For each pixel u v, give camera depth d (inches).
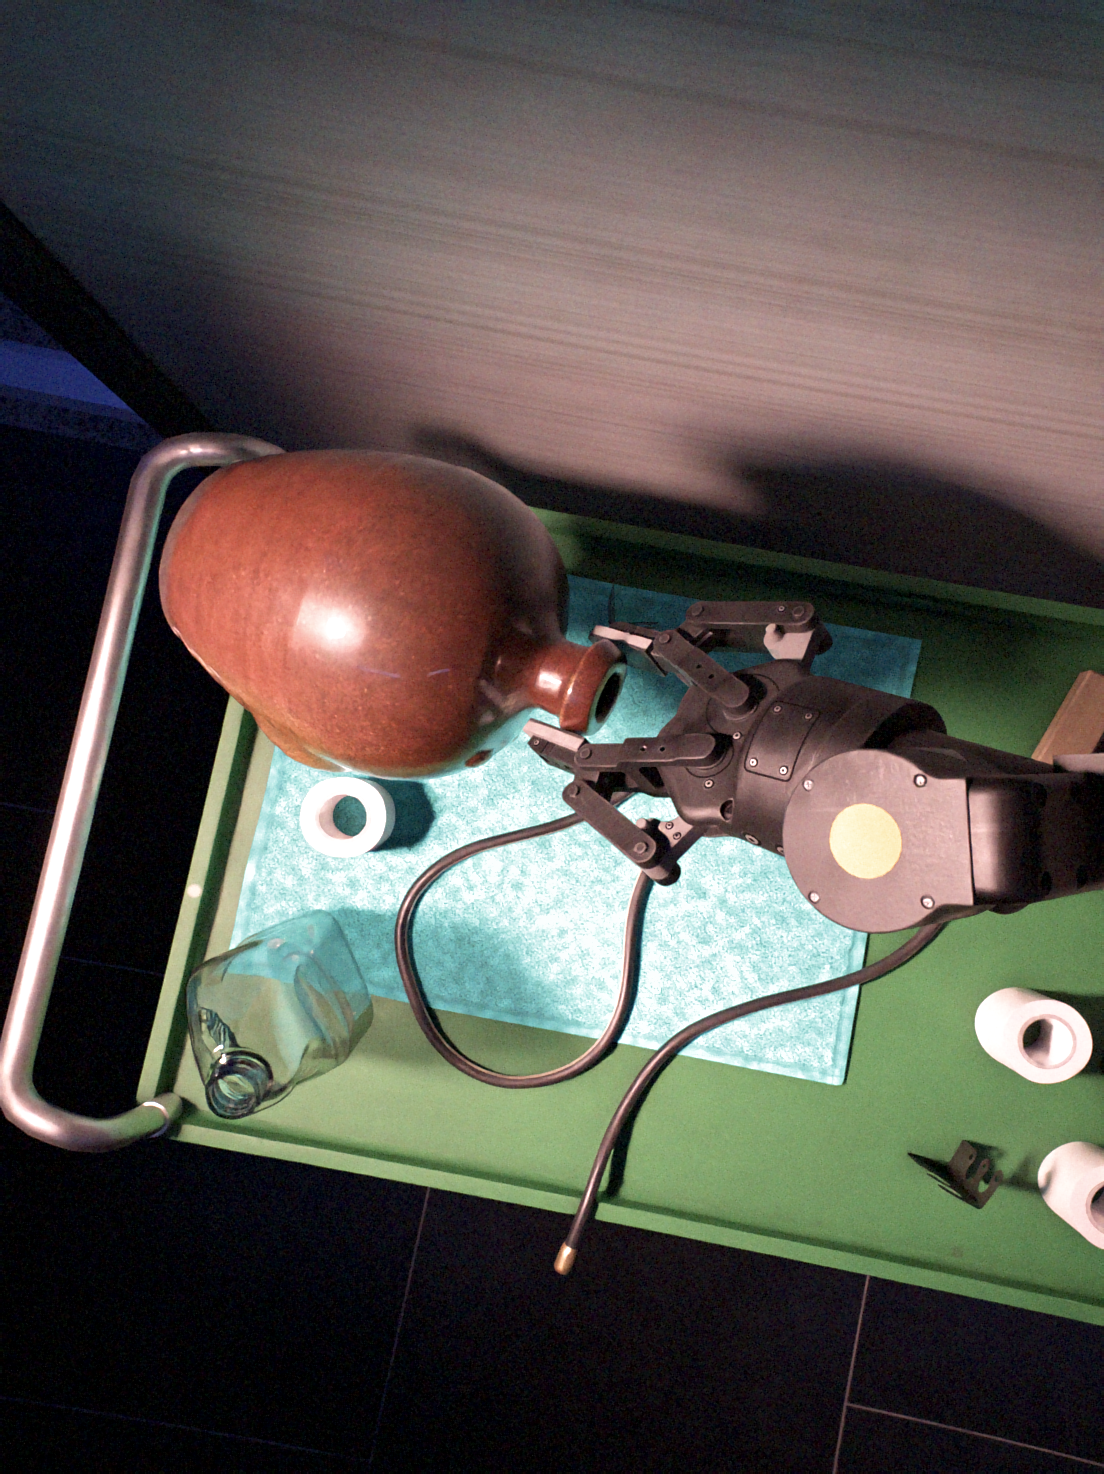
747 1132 33.32
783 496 40.21
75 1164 65.22
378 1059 33.39
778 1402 64.75
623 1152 33.30
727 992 33.29
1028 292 23.46
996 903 13.30
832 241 22.83
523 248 25.52
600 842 33.44
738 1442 64.67
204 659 21.72
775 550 48.03
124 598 29.99
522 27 18.31
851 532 43.23
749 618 20.01
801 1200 33.25
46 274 31.53
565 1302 64.93
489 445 40.71
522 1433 64.69
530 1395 64.76
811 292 25.06
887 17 16.70
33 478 66.58
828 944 33.34
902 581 33.08
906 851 13.83
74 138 24.76
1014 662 33.79
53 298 33.28
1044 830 13.30
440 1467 64.64
